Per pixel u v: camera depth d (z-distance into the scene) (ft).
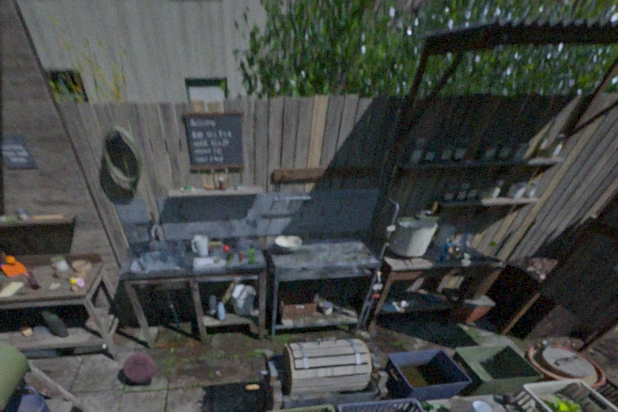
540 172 8.674
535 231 10.345
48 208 7.919
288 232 9.377
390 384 6.900
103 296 10.142
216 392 8.857
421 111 6.810
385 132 7.663
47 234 8.416
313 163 8.020
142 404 8.552
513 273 10.606
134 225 8.709
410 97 7.081
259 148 7.630
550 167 8.403
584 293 8.073
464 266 9.095
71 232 8.400
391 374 6.774
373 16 9.561
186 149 7.474
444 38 6.373
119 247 9.180
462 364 6.736
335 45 9.825
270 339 10.627
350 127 7.499
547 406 5.360
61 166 7.251
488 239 10.377
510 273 10.718
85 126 6.933
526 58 8.607
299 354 5.438
